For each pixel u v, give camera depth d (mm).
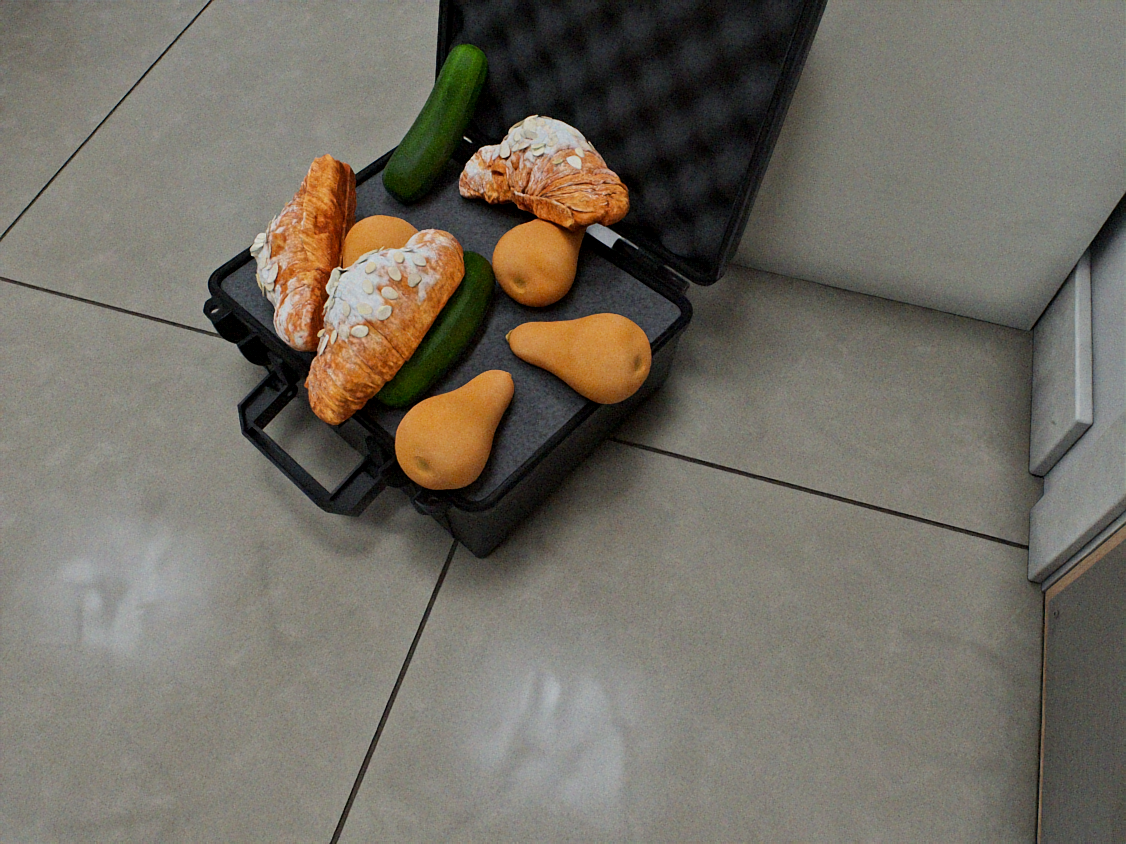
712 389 828
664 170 727
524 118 794
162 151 1015
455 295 691
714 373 837
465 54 762
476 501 639
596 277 761
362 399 640
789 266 888
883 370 837
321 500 709
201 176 992
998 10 622
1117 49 617
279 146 1017
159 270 916
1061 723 618
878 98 707
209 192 978
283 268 703
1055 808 594
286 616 713
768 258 888
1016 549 737
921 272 841
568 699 676
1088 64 632
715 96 659
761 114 633
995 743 653
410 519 759
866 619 706
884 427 803
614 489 772
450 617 712
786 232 853
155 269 917
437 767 650
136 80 1086
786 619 707
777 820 627
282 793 641
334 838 625
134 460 794
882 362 842
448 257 671
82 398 831
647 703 673
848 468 781
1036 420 788
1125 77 631
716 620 708
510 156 744
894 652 692
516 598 720
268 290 710
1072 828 564
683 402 820
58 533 755
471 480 618
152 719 670
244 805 636
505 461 664
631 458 789
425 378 673
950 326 865
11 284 909
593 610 714
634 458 789
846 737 657
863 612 709
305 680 685
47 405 827
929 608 710
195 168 999
